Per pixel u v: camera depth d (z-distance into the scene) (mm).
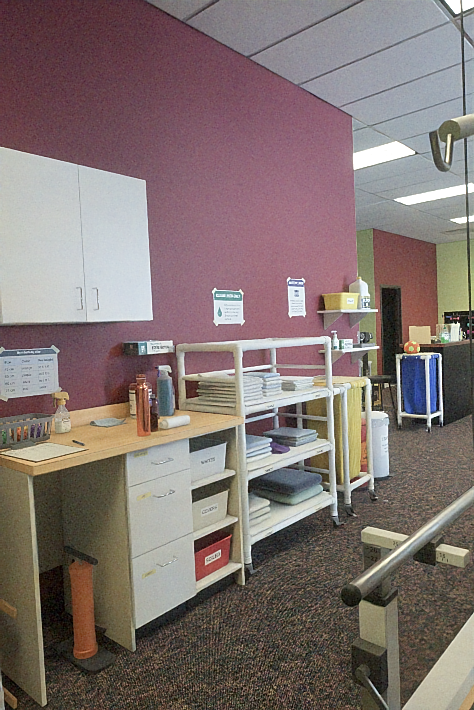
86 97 2717
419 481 4459
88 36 2727
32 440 2262
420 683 1969
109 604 2336
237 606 2574
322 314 4412
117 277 2474
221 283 3479
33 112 2499
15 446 2150
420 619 2392
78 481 2444
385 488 4310
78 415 2644
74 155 2663
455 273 12731
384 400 9222
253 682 2016
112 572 2304
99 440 2266
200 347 2972
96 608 2409
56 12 2591
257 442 3036
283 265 4000
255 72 3756
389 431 6568
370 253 10527
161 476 2340
